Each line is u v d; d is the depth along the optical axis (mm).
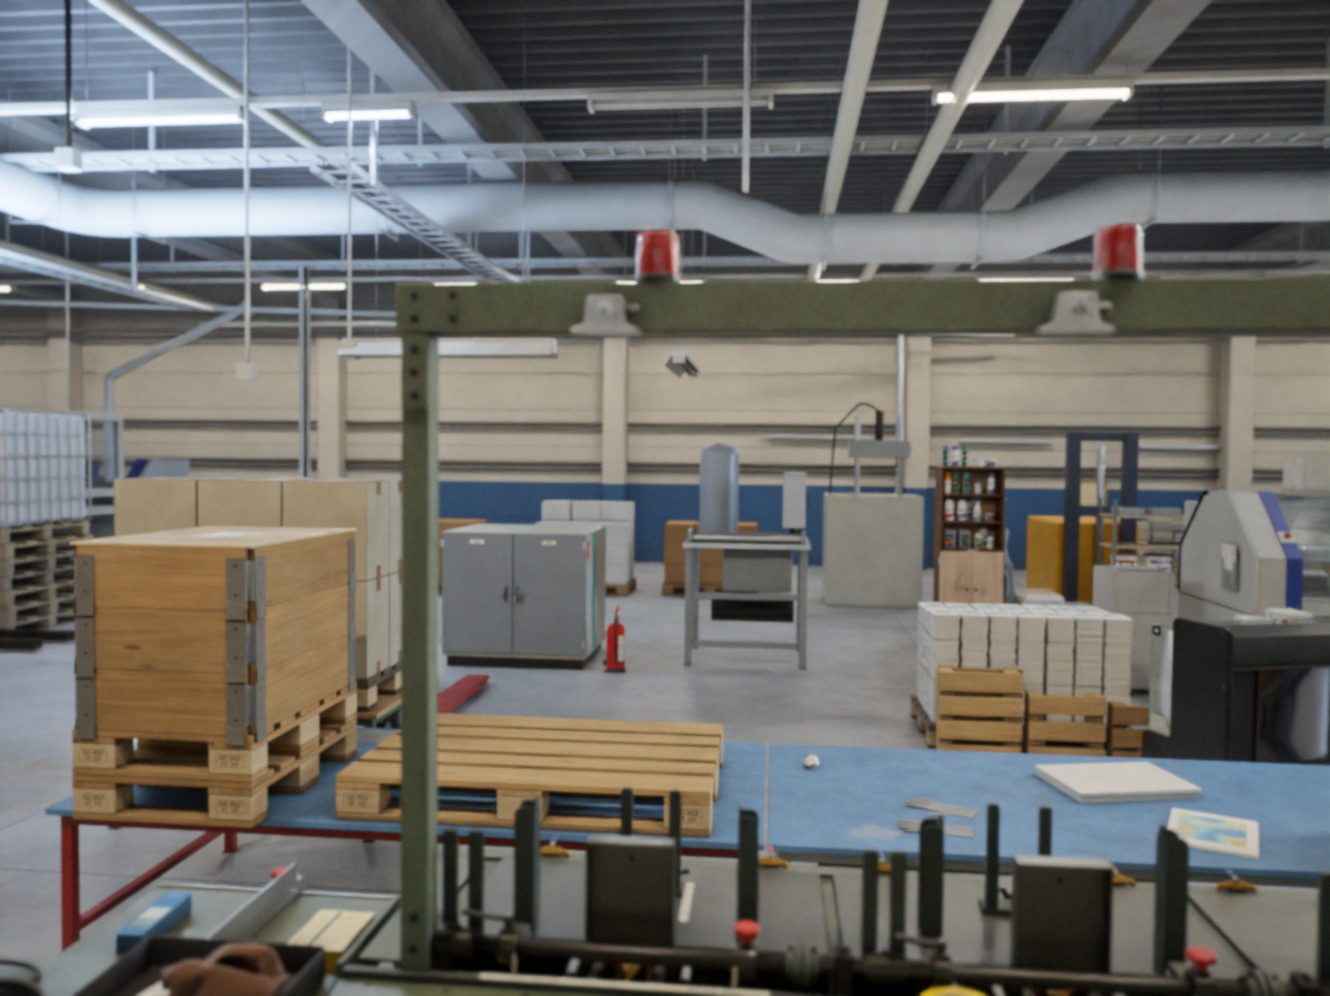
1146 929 1762
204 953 1578
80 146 10538
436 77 7151
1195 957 1463
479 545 8169
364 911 2022
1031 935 1559
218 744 3158
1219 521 7163
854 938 1717
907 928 1756
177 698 3168
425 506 1539
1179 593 7847
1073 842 3111
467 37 7851
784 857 3096
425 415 1535
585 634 8139
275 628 3286
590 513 12938
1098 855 3010
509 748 3550
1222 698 4409
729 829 3190
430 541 1546
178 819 3180
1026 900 1558
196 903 2050
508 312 1513
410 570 1544
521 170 10009
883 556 11802
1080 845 3088
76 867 3365
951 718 5760
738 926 1540
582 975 2069
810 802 3450
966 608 6484
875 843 3086
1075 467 11094
